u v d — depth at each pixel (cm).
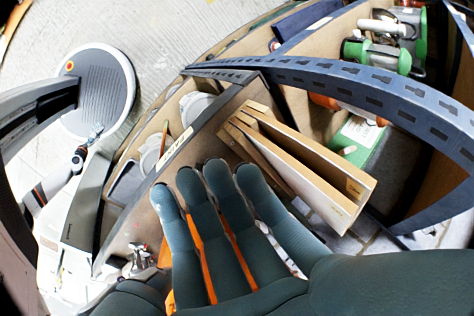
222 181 7.2
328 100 27.7
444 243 15.7
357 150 41.0
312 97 31.4
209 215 8.2
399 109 9.7
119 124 62.6
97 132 45.7
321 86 17.4
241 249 7.0
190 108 46.6
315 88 18.8
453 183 9.8
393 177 38.2
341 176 12.6
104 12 38.1
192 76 54.8
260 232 7.7
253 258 6.2
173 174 25.0
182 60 84.6
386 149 43.9
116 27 49.3
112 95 53.9
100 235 41.2
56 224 65.2
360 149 40.6
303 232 6.1
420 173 31.4
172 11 62.4
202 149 25.7
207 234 7.9
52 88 20.6
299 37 25.4
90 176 59.6
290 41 26.1
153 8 55.0
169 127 60.3
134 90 62.6
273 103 28.6
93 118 52.2
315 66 16.8
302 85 20.6
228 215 7.9
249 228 7.8
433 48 38.6
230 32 88.8
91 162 67.5
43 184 18.5
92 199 50.9
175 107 57.6
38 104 15.4
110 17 42.8
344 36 28.5
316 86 18.3
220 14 77.8
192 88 57.4
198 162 26.5
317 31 24.4
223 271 6.0
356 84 12.5
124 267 26.7
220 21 81.0
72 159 31.7
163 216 7.0
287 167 15.8
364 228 36.7
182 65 86.4
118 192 55.7
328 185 11.4
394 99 9.6
